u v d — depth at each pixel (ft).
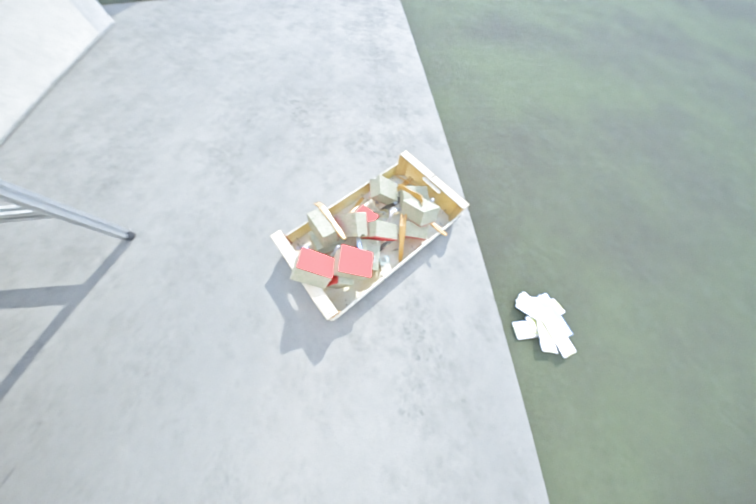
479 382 1.793
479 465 1.564
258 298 2.068
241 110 3.230
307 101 3.326
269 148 2.896
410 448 1.607
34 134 3.036
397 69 3.731
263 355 1.864
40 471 1.488
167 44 4.113
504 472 1.545
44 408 1.658
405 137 3.007
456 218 2.234
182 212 2.464
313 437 1.631
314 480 1.523
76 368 1.788
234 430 1.640
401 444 1.617
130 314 1.987
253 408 1.703
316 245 1.987
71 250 2.253
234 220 2.425
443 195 2.277
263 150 2.880
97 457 1.541
